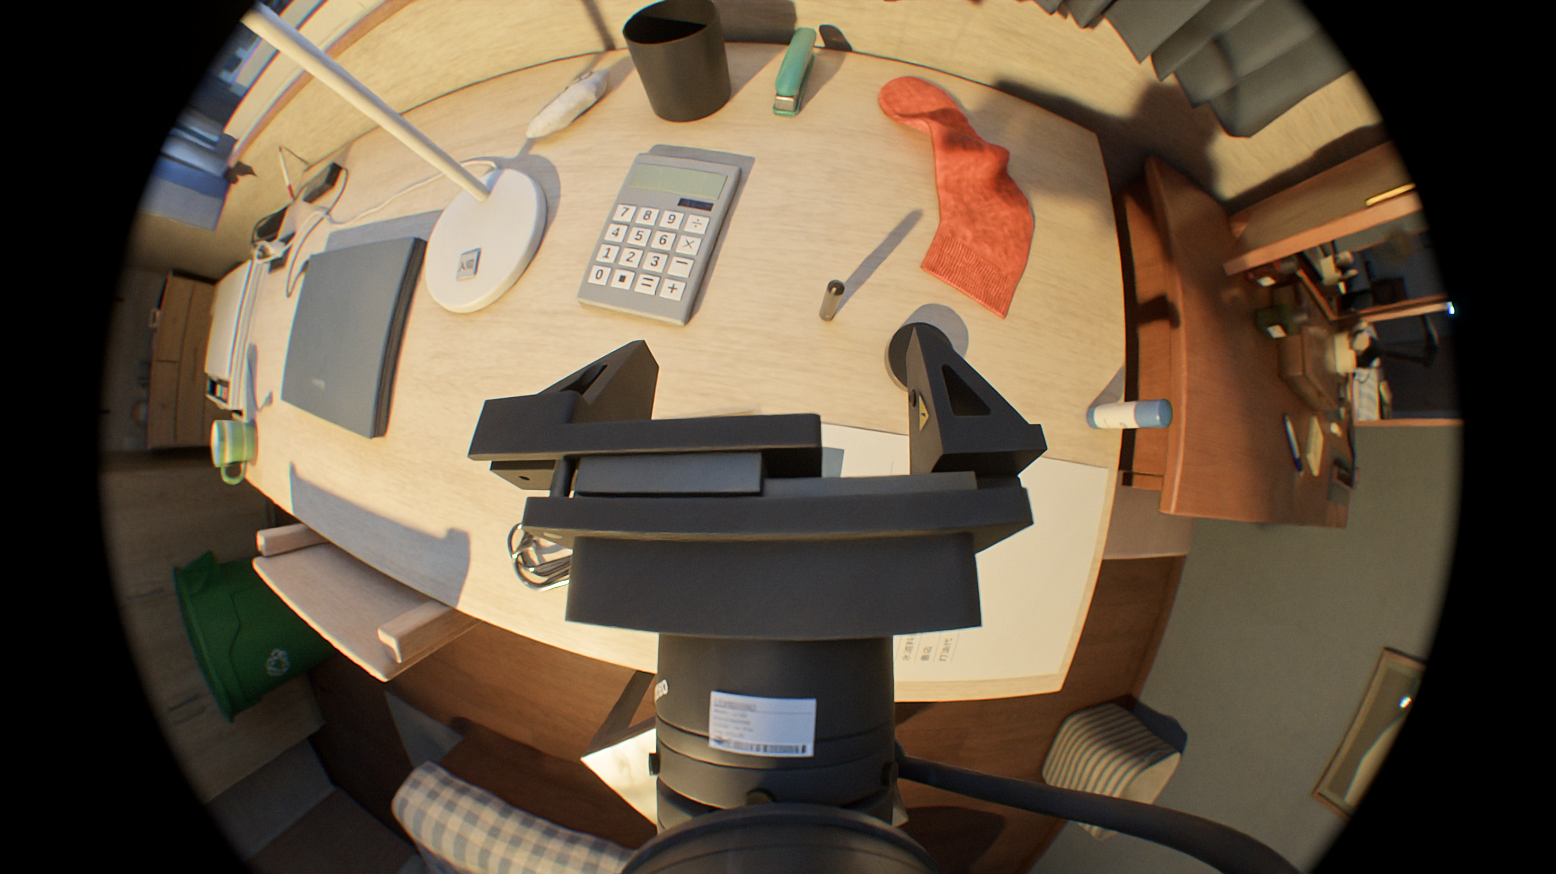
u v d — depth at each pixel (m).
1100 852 0.715
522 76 0.297
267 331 0.305
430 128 0.299
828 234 0.300
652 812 0.485
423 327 0.304
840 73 0.297
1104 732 0.863
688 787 0.058
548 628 0.308
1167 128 0.230
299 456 0.308
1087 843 0.810
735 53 0.297
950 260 0.293
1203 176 0.259
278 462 0.309
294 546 0.291
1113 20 0.126
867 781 0.060
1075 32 0.181
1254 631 0.570
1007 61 0.257
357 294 0.278
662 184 0.287
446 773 0.701
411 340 0.304
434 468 0.306
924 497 0.069
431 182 0.300
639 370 0.123
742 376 0.303
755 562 0.071
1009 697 1.034
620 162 0.300
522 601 0.308
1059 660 0.305
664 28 0.229
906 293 0.301
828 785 0.056
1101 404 0.289
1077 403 0.301
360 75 0.184
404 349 0.304
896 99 0.289
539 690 1.043
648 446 0.078
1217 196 0.271
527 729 1.048
